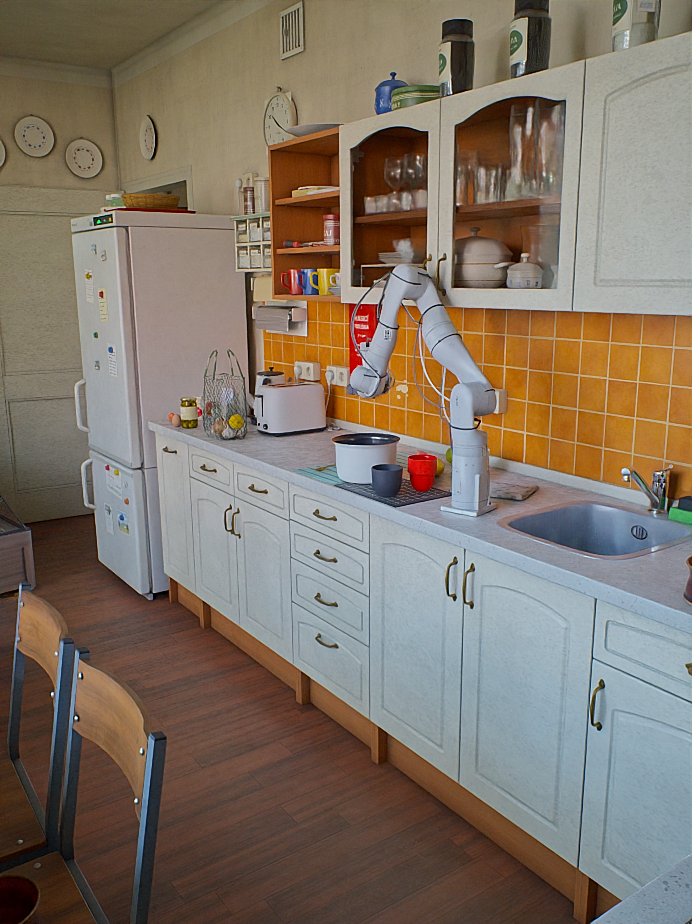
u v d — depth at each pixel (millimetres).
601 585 1664
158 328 3585
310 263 3239
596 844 1801
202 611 3503
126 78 4766
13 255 4719
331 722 2769
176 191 6614
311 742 2651
